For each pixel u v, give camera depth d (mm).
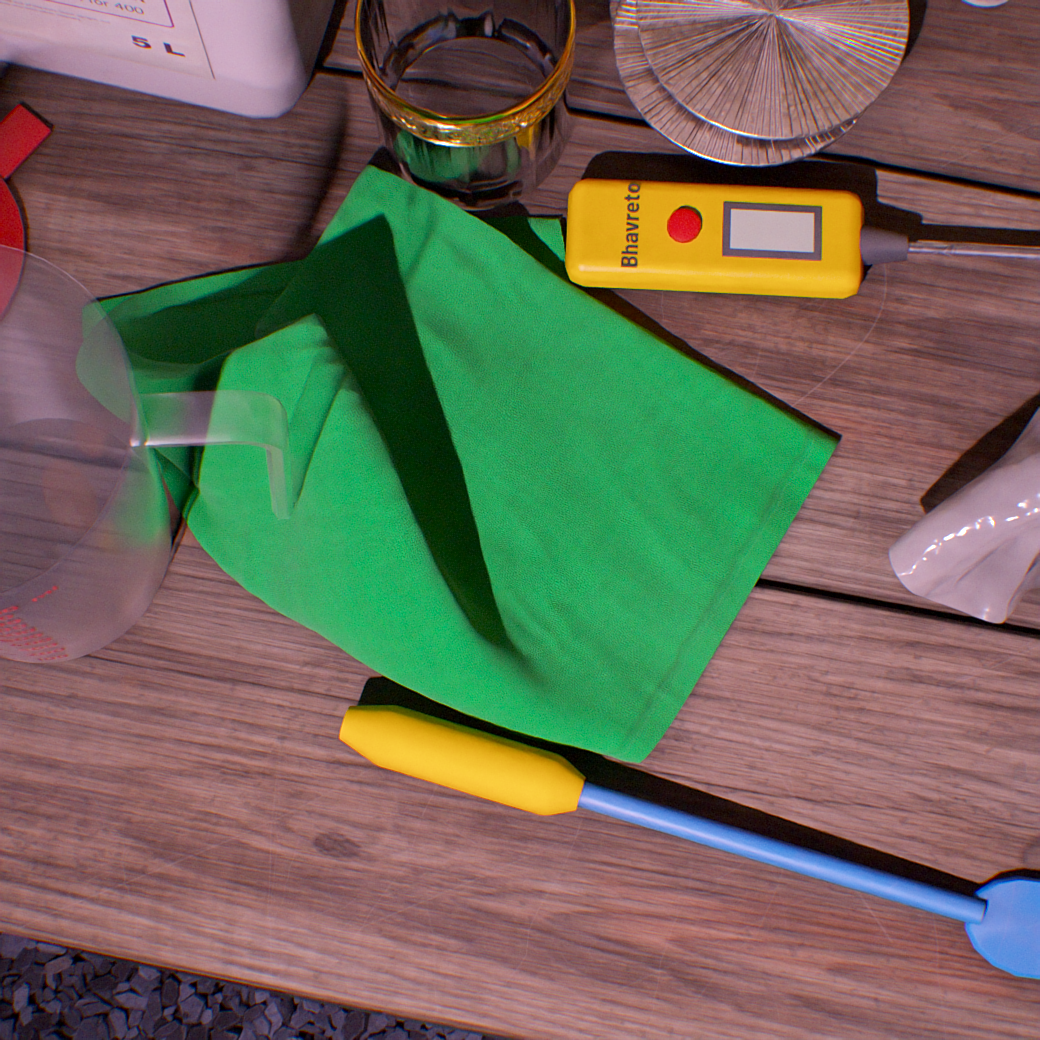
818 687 870
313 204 916
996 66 925
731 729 867
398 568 839
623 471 885
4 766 868
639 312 904
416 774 851
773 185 915
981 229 909
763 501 884
